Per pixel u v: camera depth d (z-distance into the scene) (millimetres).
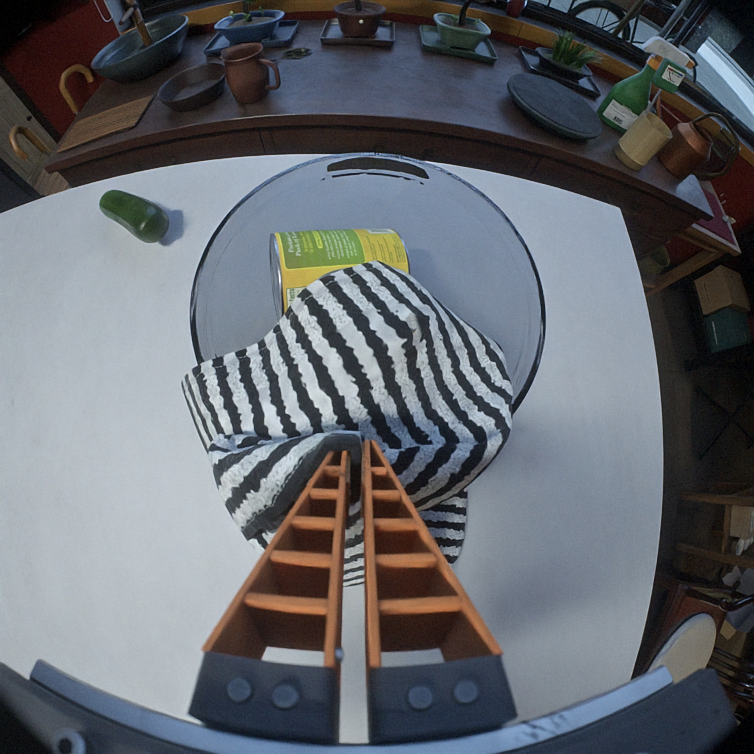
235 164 346
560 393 320
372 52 432
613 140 440
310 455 116
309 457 116
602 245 367
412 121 398
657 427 324
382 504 90
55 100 455
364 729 233
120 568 247
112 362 288
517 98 388
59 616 219
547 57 442
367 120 399
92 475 263
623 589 282
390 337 173
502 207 361
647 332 348
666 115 549
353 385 173
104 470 266
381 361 173
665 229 551
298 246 214
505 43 489
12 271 295
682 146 384
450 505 280
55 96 443
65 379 278
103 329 294
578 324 338
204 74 378
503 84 439
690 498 1103
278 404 178
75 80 429
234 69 314
